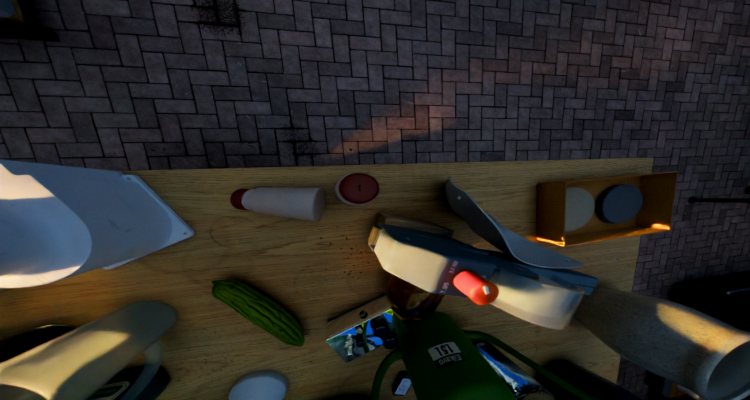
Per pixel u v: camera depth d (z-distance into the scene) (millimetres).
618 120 1323
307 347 274
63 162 868
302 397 285
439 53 1061
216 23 881
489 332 324
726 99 1453
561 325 350
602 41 1210
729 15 1338
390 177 255
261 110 964
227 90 928
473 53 1091
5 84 798
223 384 262
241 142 972
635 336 257
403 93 1063
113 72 848
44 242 136
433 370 207
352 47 987
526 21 1112
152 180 212
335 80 997
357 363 292
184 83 895
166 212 214
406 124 1092
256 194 190
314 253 254
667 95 1358
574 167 300
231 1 876
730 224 1688
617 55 1243
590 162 304
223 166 975
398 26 1007
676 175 286
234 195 193
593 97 1263
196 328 245
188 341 245
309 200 185
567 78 1212
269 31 918
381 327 226
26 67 800
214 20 877
